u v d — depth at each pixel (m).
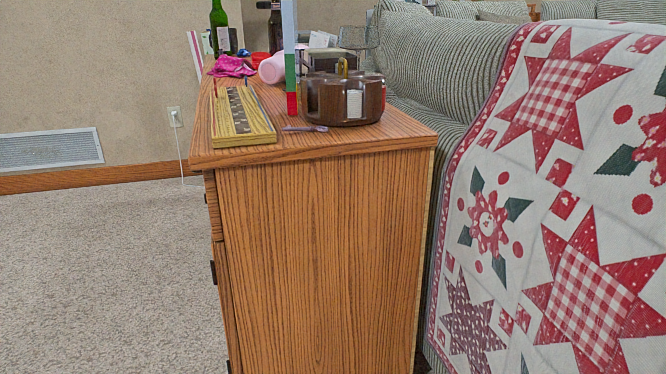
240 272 0.736
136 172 2.323
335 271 0.788
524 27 0.700
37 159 2.174
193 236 1.799
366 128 0.736
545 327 0.555
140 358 1.191
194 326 1.304
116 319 1.337
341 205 0.731
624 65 0.512
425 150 0.728
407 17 1.162
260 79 1.193
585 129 0.532
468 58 0.800
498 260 0.646
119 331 1.289
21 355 1.206
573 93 0.566
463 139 0.762
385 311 0.862
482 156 0.702
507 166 0.645
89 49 2.037
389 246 0.795
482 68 0.766
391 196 0.750
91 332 1.286
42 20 1.943
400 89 1.119
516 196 0.609
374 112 0.747
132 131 2.242
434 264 0.858
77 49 2.025
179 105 2.247
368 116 0.741
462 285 0.754
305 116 0.784
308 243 0.747
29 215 1.994
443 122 0.870
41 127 2.125
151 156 2.321
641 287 0.429
